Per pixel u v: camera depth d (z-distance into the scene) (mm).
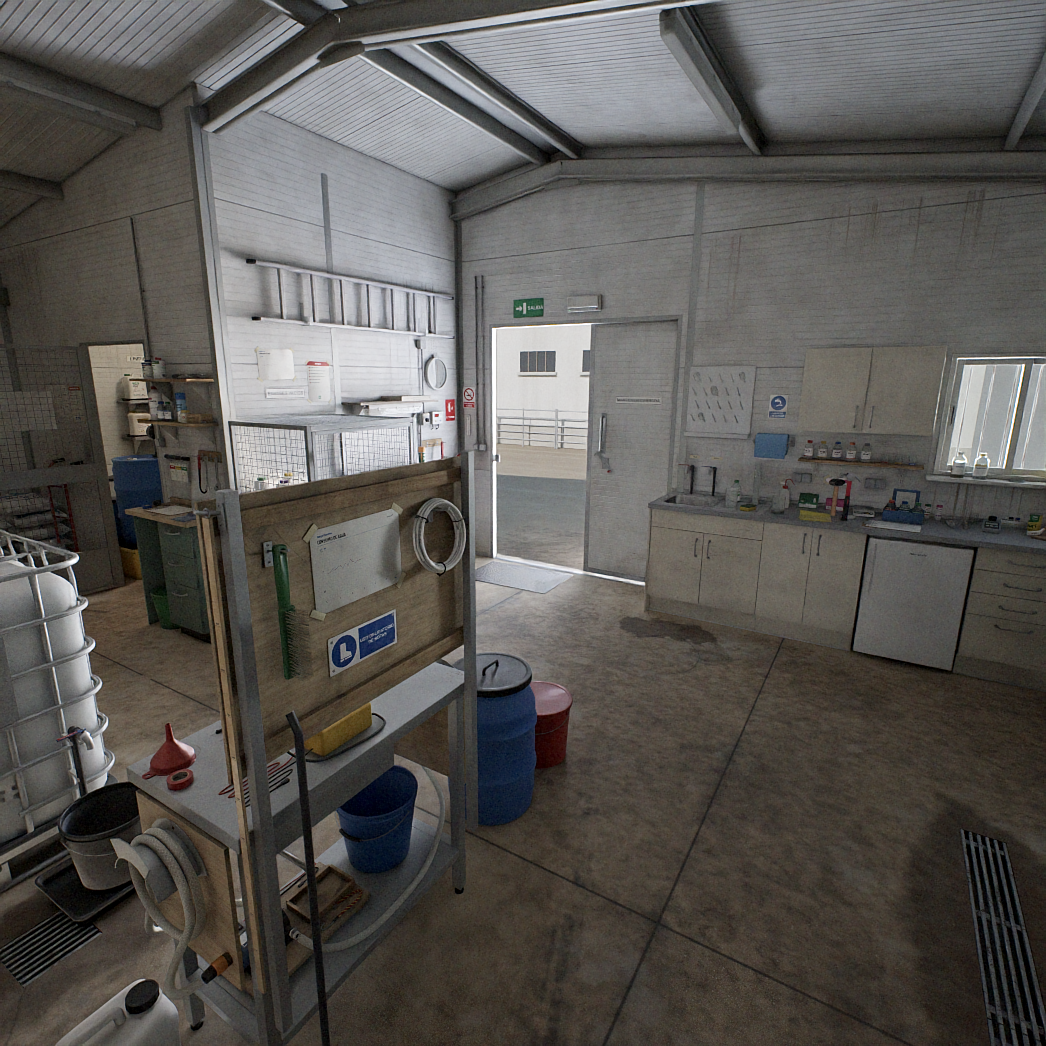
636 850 2399
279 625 1288
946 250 3874
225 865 1337
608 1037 1718
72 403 4886
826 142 4096
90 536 5476
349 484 1463
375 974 1896
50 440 5525
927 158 3781
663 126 4227
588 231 5084
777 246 4371
